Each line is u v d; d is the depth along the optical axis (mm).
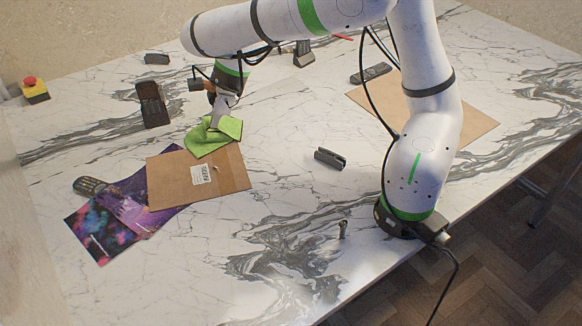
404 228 1011
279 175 1172
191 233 1038
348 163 1200
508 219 2115
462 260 1954
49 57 1481
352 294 916
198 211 1087
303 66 1553
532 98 1400
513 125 1304
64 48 1493
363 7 687
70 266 979
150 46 1681
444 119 947
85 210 1090
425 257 1969
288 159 1217
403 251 990
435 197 929
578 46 1579
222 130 1252
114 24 1546
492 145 1242
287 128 1315
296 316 883
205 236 1031
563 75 1491
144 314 892
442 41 1675
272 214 1076
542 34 1671
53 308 797
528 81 1469
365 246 1002
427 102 958
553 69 1519
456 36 1701
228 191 1128
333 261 975
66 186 1158
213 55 975
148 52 1658
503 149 1229
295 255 988
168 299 916
